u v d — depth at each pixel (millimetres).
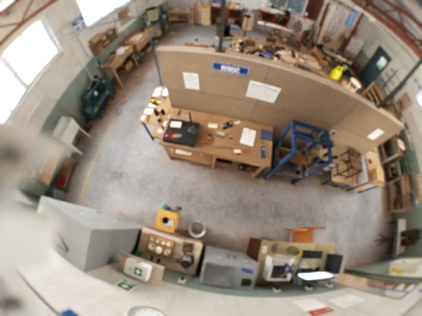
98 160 3183
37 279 415
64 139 2545
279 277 1587
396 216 2438
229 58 1653
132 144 3354
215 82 2053
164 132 2533
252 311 968
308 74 1538
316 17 4341
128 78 4277
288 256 1841
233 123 2618
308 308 902
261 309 1002
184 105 2658
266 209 2842
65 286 555
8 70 1031
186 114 2680
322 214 2756
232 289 1486
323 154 2454
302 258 1810
